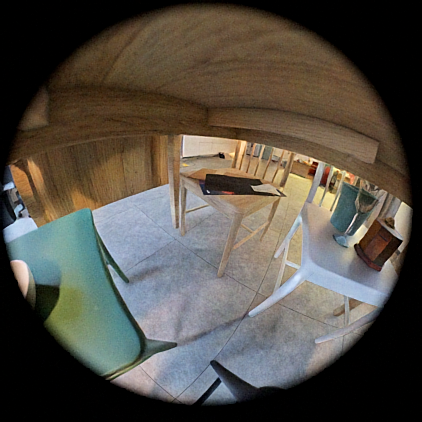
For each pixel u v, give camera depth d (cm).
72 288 11.0
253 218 114.3
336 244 25.0
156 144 65.9
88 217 26.4
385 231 13.2
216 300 50.1
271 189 55.6
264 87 10.8
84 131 10.4
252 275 63.1
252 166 345.4
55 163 28.6
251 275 63.1
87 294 11.4
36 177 23.0
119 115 13.1
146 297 46.7
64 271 12.6
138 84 11.3
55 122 6.8
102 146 43.2
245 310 45.5
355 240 25.8
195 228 95.8
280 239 90.6
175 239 83.7
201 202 132.1
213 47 5.2
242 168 301.6
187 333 35.4
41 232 16.9
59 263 13.3
